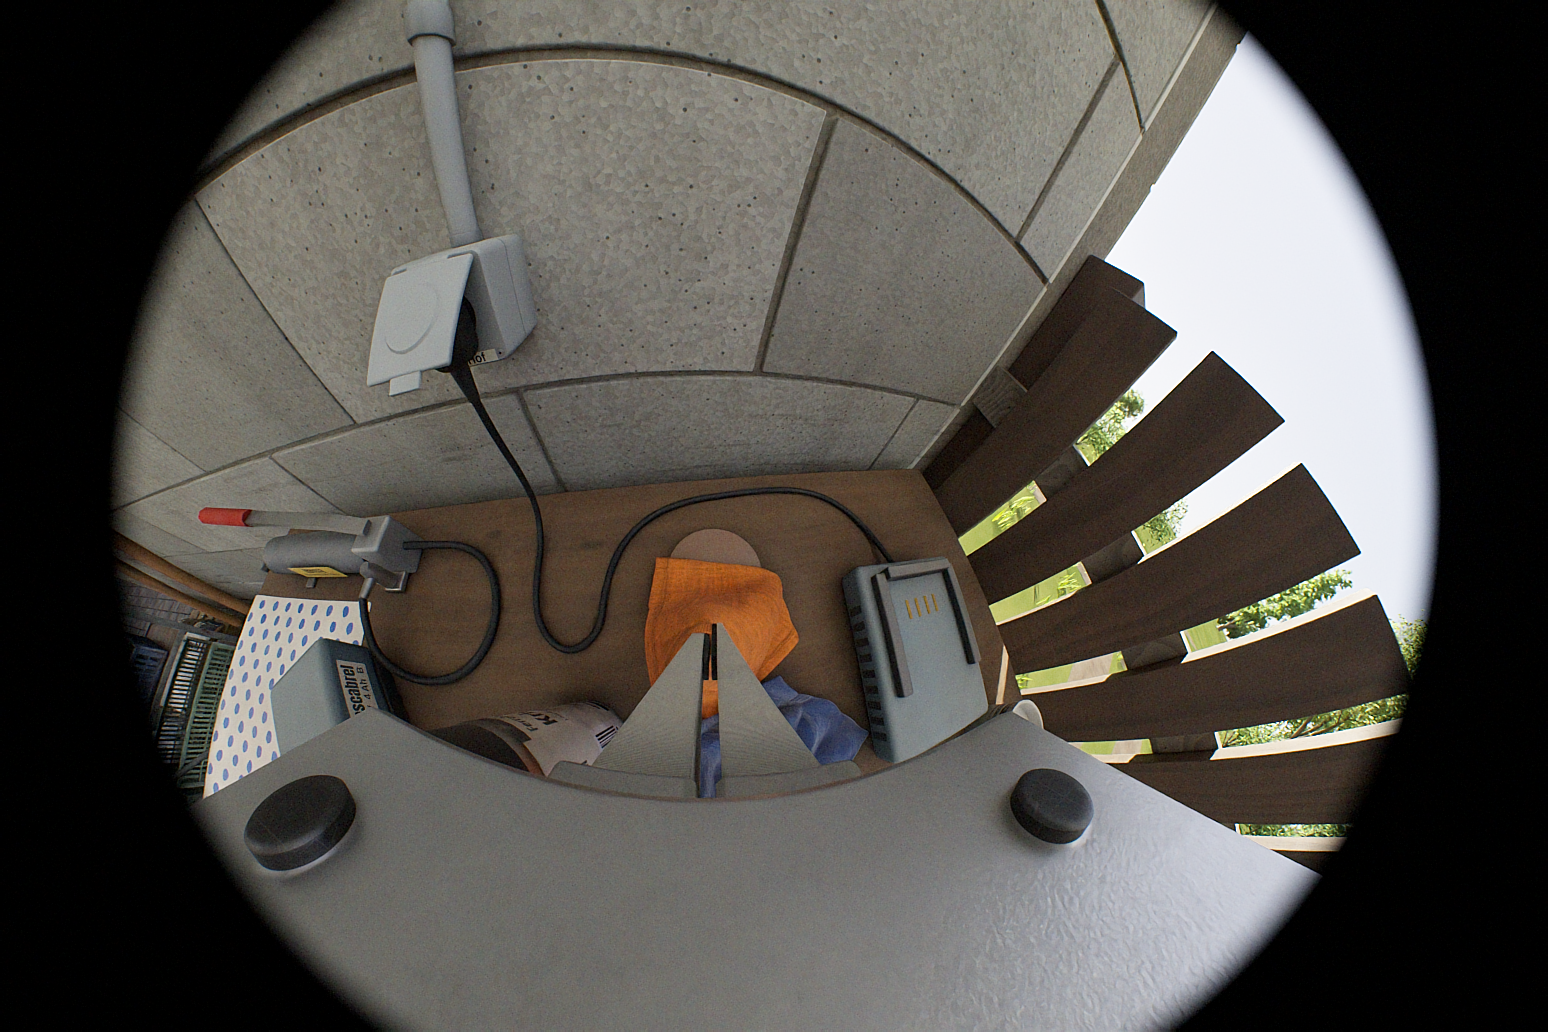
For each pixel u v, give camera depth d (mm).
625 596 228
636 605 227
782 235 153
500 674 145
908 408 370
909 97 60
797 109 72
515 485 272
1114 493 175
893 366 295
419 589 143
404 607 125
